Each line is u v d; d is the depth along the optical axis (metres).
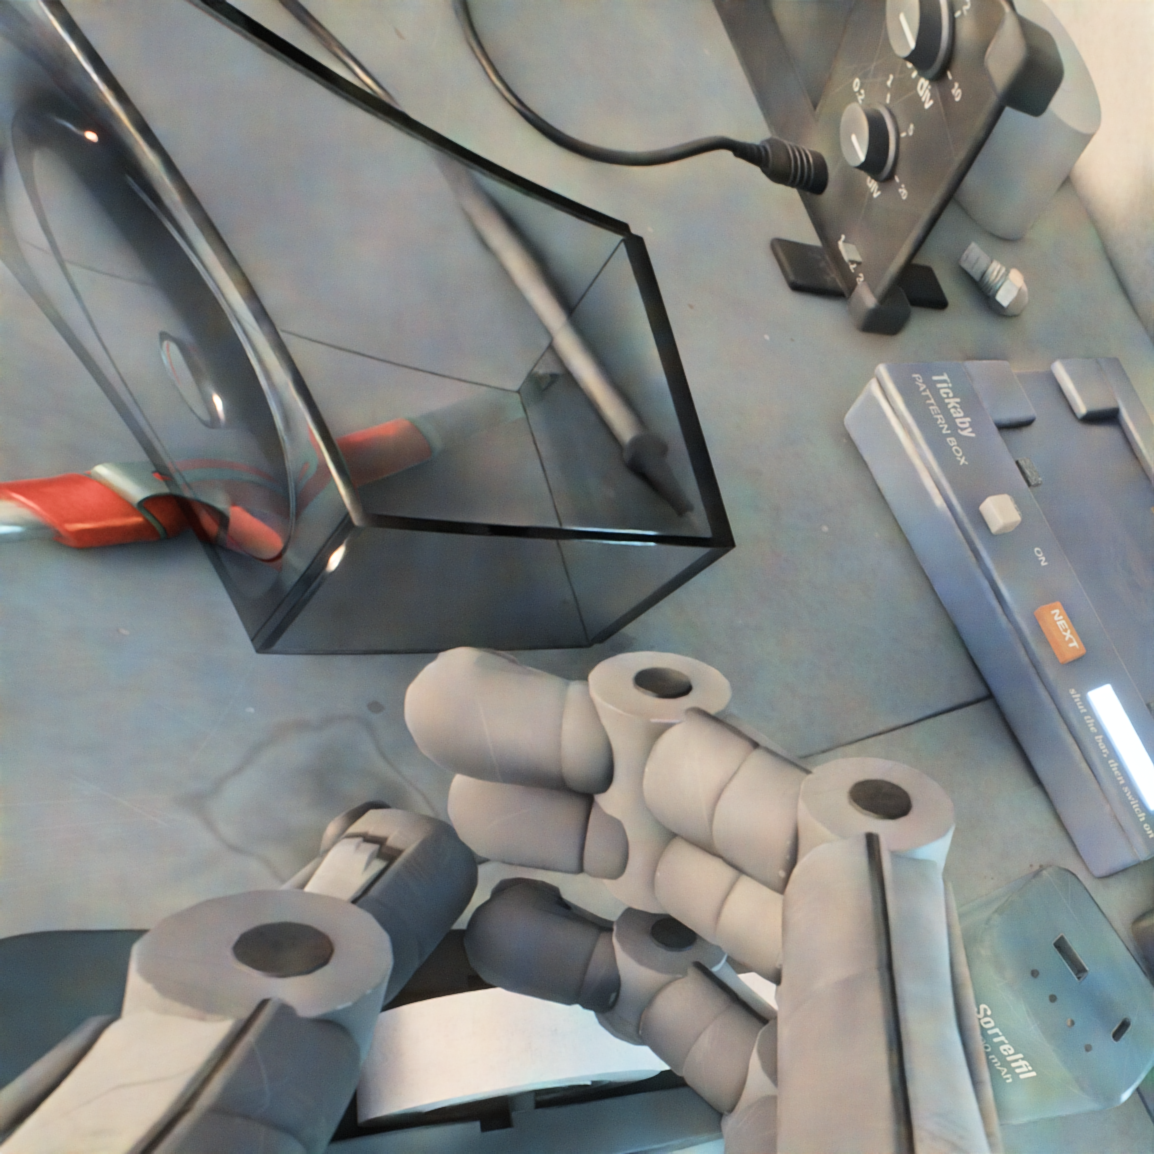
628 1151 0.210
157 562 0.228
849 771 0.102
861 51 0.344
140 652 0.220
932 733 0.350
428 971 0.189
